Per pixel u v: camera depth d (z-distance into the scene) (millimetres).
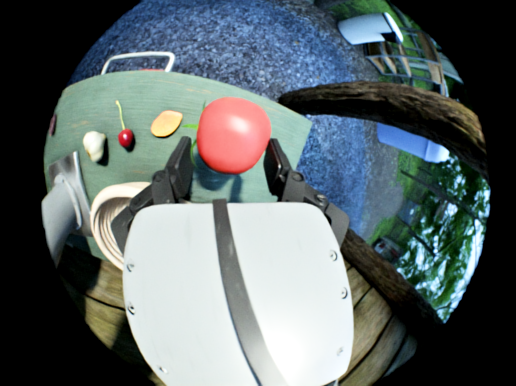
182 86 128
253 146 88
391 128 1108
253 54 568
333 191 1390
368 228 2862
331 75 792
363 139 1265
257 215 57
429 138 166
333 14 418
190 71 496
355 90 315
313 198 88
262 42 529
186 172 94
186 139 93
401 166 2464
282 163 92
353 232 672
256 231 51
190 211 52
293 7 371
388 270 407
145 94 108
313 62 717
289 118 210
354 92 319
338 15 432
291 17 443
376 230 3647
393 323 195
